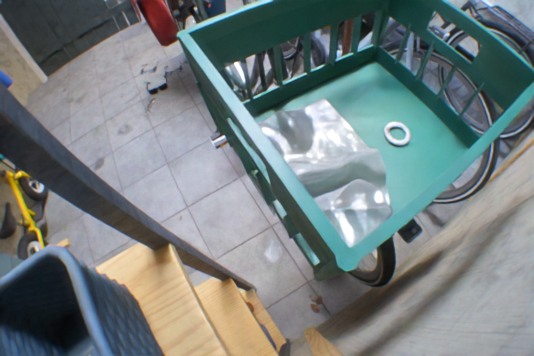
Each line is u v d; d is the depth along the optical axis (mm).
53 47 1840
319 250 242
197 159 1426
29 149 125
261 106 535
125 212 229
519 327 128
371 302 729
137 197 1335
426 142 493
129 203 251
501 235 343
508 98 350
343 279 1091
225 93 268
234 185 1338
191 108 1608
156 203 1313
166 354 254
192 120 1560
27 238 965
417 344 246
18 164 125
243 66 435
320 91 564
